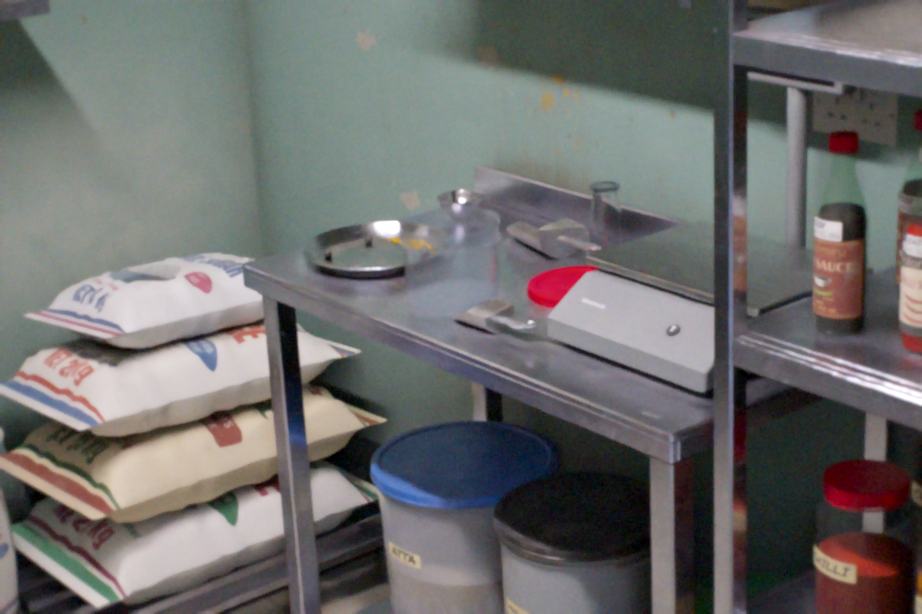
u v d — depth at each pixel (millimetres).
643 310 2392
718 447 2181
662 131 2820
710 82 2713
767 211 2689
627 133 2884
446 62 3205
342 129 3516
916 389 1945
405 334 2576
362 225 2982
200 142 3698
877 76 1852
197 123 3683
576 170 3004
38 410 3270
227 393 3339
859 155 2524
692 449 2214
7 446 3581
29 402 3322
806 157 2497
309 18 3508
